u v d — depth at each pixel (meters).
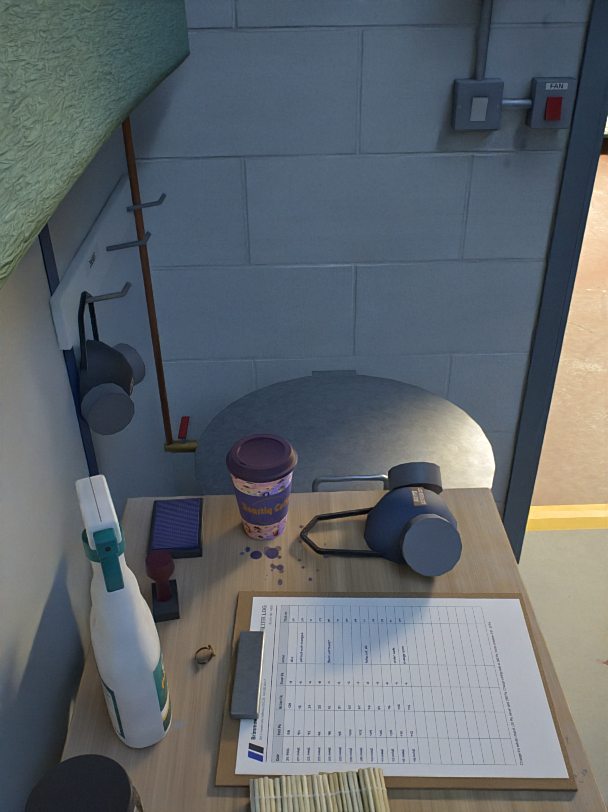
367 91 1.420
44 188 0.561
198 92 1.411
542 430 1.862
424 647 0.793
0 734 0.750
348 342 1.713
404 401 1.404
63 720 0.952
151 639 0.661
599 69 1.397
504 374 1.773
